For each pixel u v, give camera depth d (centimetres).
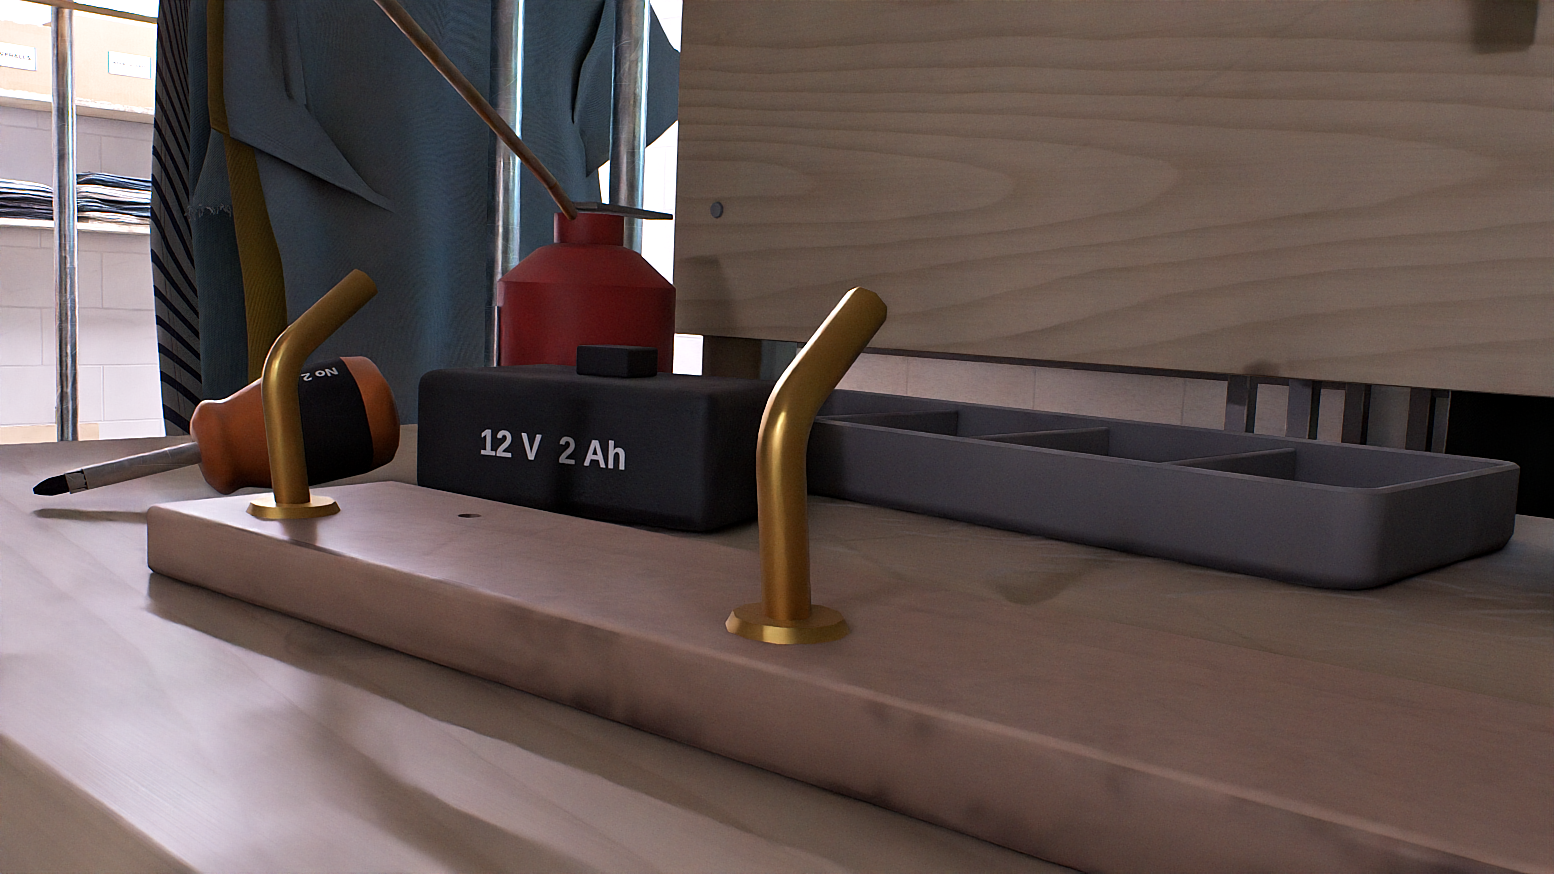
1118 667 17.6
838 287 58.6
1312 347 44.9
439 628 21.0
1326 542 29.7
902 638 18.7
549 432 34.8
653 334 52.3
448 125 131.9
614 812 15.6
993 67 52.7
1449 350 42.0
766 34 60.7
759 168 61.4
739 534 34.0
